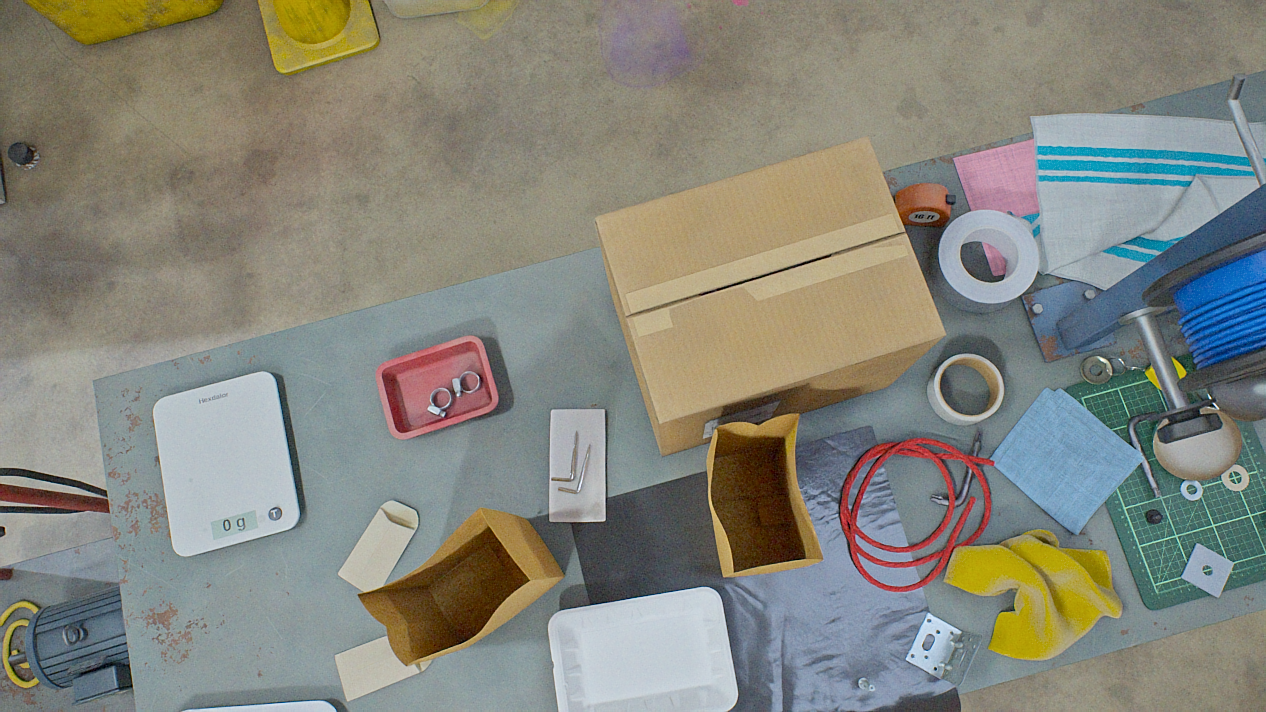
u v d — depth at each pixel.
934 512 1.214
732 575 1.099
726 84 2.308
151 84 2.362
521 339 1.286
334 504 1.243
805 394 1.081
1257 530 1.193
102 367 2.197
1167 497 1.206
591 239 2.228
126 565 1.234
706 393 0.976
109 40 2.394
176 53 2.379
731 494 1.226
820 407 1.239
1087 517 1.195
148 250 2.260
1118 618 1.177
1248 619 1.985
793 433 1.005
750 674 1.176
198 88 2.355
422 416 1.263
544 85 2.324
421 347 1.288
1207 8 2.310
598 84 2.320
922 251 1.295
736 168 2.257
